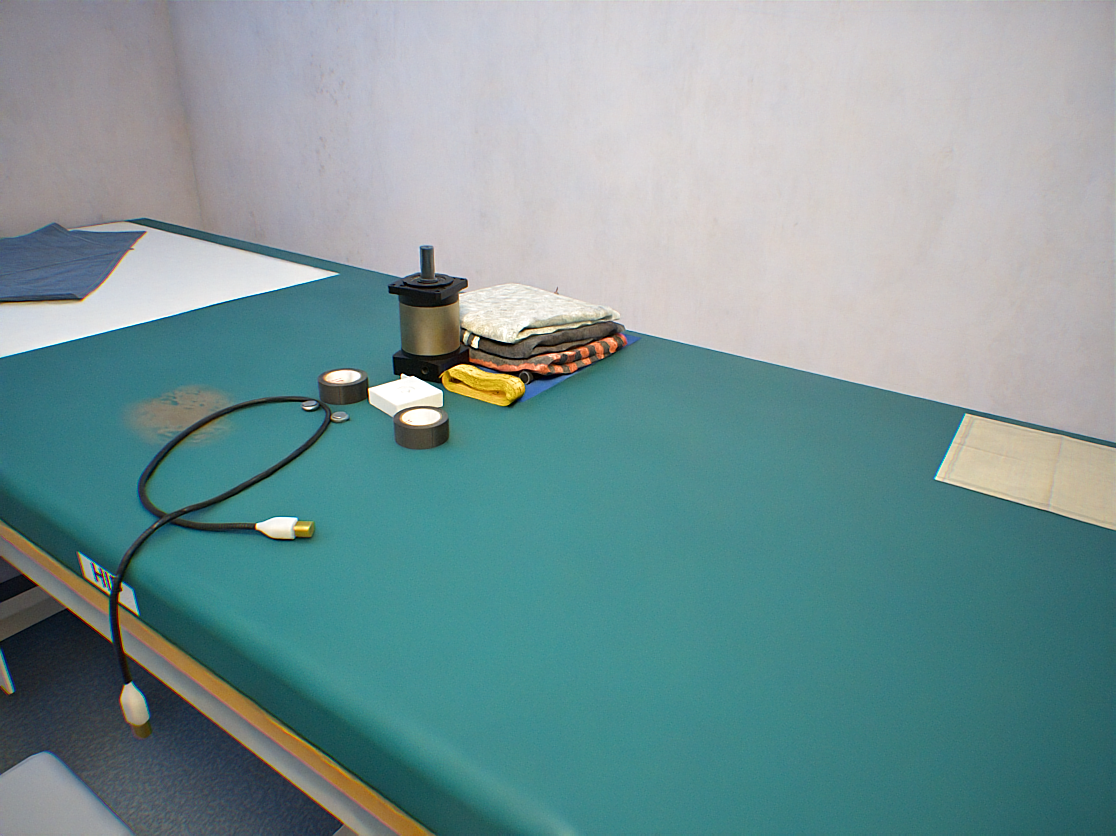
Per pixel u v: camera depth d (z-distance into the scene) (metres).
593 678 0.400
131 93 1.458
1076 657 0.424
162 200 1.558
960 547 0.519
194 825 1.140
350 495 0.561
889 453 0.645
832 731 0.372
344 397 0.703
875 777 0.349
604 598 0.460
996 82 0.767
